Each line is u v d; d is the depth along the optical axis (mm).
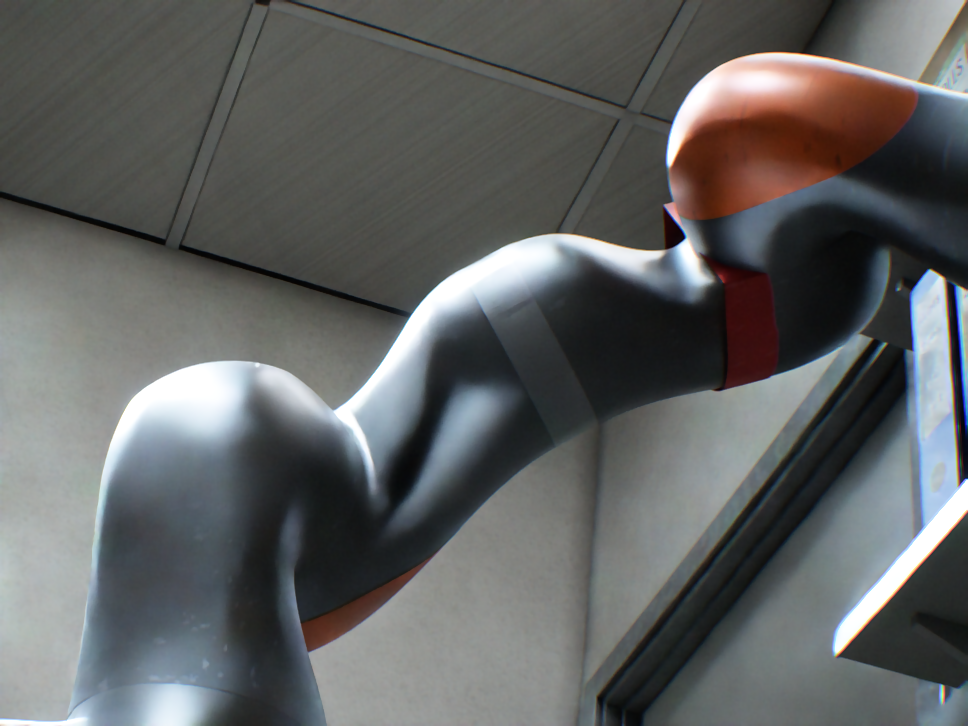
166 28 3566
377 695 3506
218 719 1312
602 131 3578
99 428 3685
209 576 1368
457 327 1449
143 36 3587
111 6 3547
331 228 3859
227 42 3568
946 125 1335
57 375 3729
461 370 1444
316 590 1473
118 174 3843
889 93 1363
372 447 1512
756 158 1387
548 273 1443
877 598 1873
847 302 1456
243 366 1475
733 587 3145
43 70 3680
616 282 1447
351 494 1473
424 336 1471
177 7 3527
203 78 3638
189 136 3745
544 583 3722
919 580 1826
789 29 3344
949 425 1851
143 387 3759
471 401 1444
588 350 1433
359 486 1485
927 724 1163
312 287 4028
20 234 3893
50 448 3636
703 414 3390
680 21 3369
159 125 3736
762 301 1445
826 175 1363
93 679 1366
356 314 3978
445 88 3565
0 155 3852
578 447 3922
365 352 3929
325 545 1458
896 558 2646
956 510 1762
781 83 1388
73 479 3610
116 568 1397
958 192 1318
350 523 1472
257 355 3863
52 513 3560
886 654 1916
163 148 3777
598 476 3879
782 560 3037
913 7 2931
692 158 1422
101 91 3697
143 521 1399
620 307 1440
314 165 3748
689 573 3201
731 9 3335
